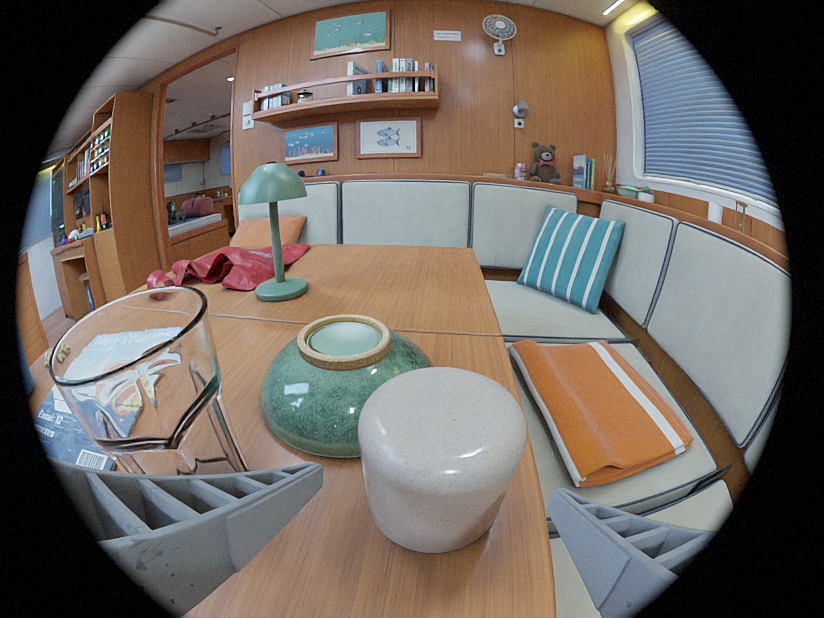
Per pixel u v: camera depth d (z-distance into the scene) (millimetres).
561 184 1332
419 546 126
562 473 433
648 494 346
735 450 336
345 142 1545
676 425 436
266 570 109
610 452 408
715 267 488
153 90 1416
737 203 447
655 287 786
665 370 778
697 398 578
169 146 3728
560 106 1298
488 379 152
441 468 104
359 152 1546
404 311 419
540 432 532
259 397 230
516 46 1187
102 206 1472
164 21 633
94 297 1591
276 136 1560
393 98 1244
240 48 1307
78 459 117
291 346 244
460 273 573
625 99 1090
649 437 432
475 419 126
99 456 134
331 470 185
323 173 1562
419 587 109
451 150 1500
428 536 119
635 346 853
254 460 184
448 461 105
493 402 135
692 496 293
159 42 884
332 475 181
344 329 260
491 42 1202
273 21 1220
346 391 202
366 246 774
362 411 138
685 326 602
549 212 1251
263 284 479
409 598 103
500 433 117
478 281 533
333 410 195
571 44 1106
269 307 429
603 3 707
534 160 1452
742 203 416
